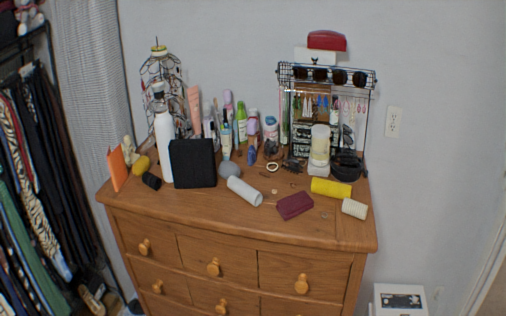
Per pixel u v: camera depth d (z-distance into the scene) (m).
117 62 1.135
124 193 0.941
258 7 0.998
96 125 1.191
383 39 0.937
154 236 0.978
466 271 1.220
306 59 0.967
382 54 0.962
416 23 0.874
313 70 0.908
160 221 0.916
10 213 0.816
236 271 0.943
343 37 0.895
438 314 1.462
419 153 1.083
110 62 1.085
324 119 1.050
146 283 1.145
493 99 0.880
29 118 0.937
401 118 1.045
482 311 1.580
